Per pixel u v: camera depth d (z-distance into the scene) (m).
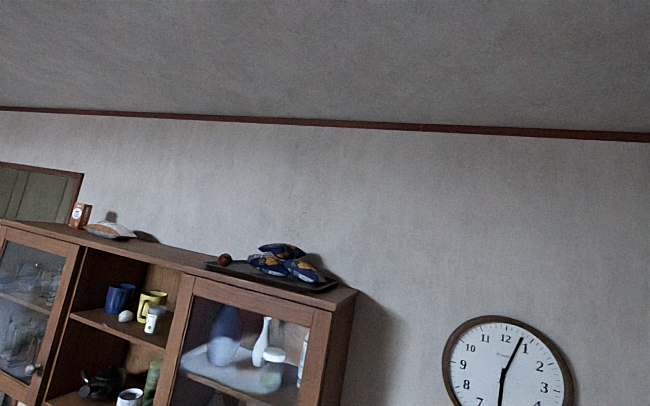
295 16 0.598
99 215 1.368
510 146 0.898
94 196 1.401
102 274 1.047
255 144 1.179
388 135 1.020
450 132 0.953
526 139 0.889
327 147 1.082
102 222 1.137
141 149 1.364
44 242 1.028
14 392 0.942
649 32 0.490
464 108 0.840
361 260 0.971
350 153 1.050
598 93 0.669
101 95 1.269
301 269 0.864
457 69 0.673
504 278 0.841
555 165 0.853
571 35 0.524
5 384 0.960
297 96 0.950
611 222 0.790
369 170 1.018
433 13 0.530
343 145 1.064
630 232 0.774
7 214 2.240
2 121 1.749
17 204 2.288
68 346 0.970
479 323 0.798
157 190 1.290
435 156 0.960
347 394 0.909
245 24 0.649
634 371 0.723
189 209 1.219
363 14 0.561
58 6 0.703
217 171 1.211
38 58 1.011
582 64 0.589
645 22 0.473
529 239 0.840
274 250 0.867
